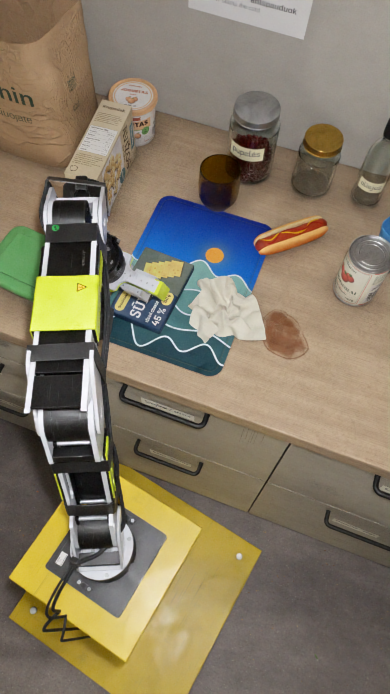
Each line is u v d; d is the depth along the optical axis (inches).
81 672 60.74
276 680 60.75
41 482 69.38
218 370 37.62
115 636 34.32
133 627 34.55
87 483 30.13
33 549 36.39
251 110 39.99
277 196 44.29
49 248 26.10
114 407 47.30
